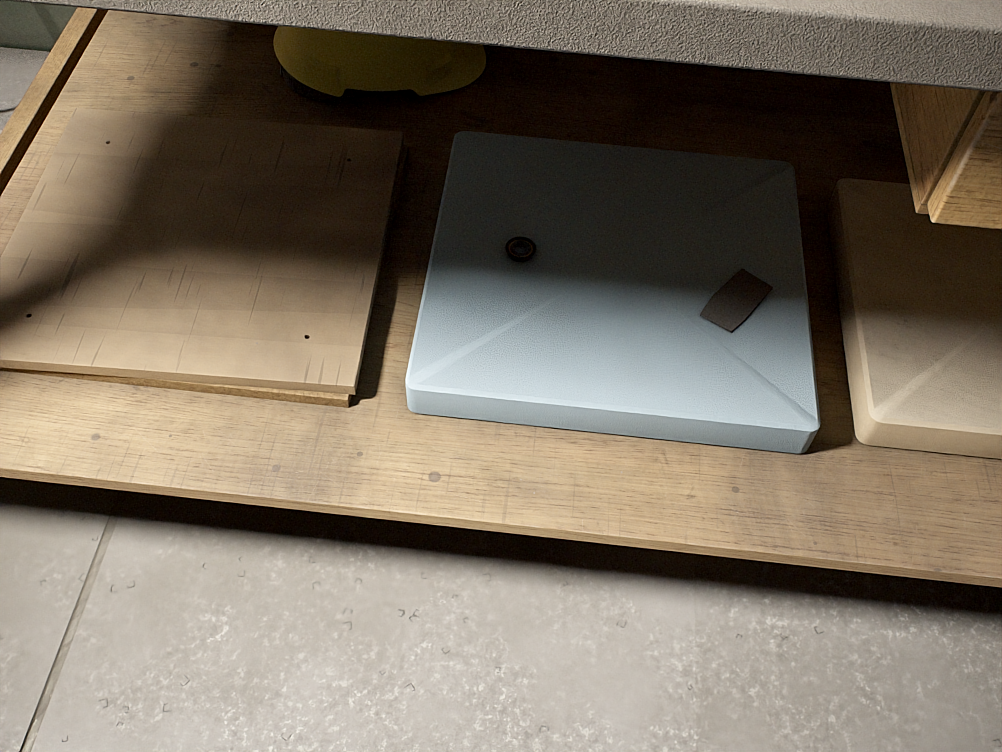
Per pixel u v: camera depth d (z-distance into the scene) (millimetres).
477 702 1066
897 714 1072
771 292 1091
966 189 580
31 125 1303
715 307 1071
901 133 666
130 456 1001
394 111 1328
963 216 596
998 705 1082
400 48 1264
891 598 1152
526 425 1038
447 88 1341
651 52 483
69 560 1148
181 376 1031
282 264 1119
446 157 1277
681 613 1133
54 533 1167
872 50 469
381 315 1119
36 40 1682
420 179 1252
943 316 1078
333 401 1036
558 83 1374
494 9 473
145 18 1431
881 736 1058
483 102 1344
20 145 1282
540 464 1010
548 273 1097
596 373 1018
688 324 1060
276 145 1236
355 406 1045
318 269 1117
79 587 1129
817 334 1123
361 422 1033
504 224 1140
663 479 1004
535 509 979
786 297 1087
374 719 1052
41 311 1069
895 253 1132
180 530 1175
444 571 1154
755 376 1022
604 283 1091
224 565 1150
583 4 466
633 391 1006
